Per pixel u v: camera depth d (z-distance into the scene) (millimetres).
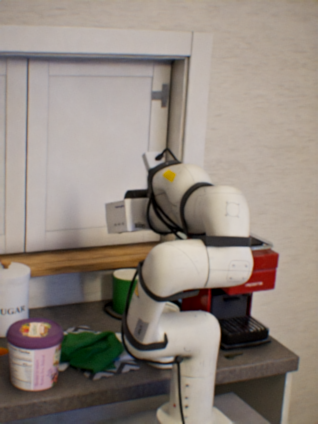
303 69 2137
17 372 1575
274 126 2147
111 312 1985
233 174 2133
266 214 2215
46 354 1561
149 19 1912
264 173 2175
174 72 2039
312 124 2199
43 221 2014
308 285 2350
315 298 2375
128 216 1555
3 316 1796
